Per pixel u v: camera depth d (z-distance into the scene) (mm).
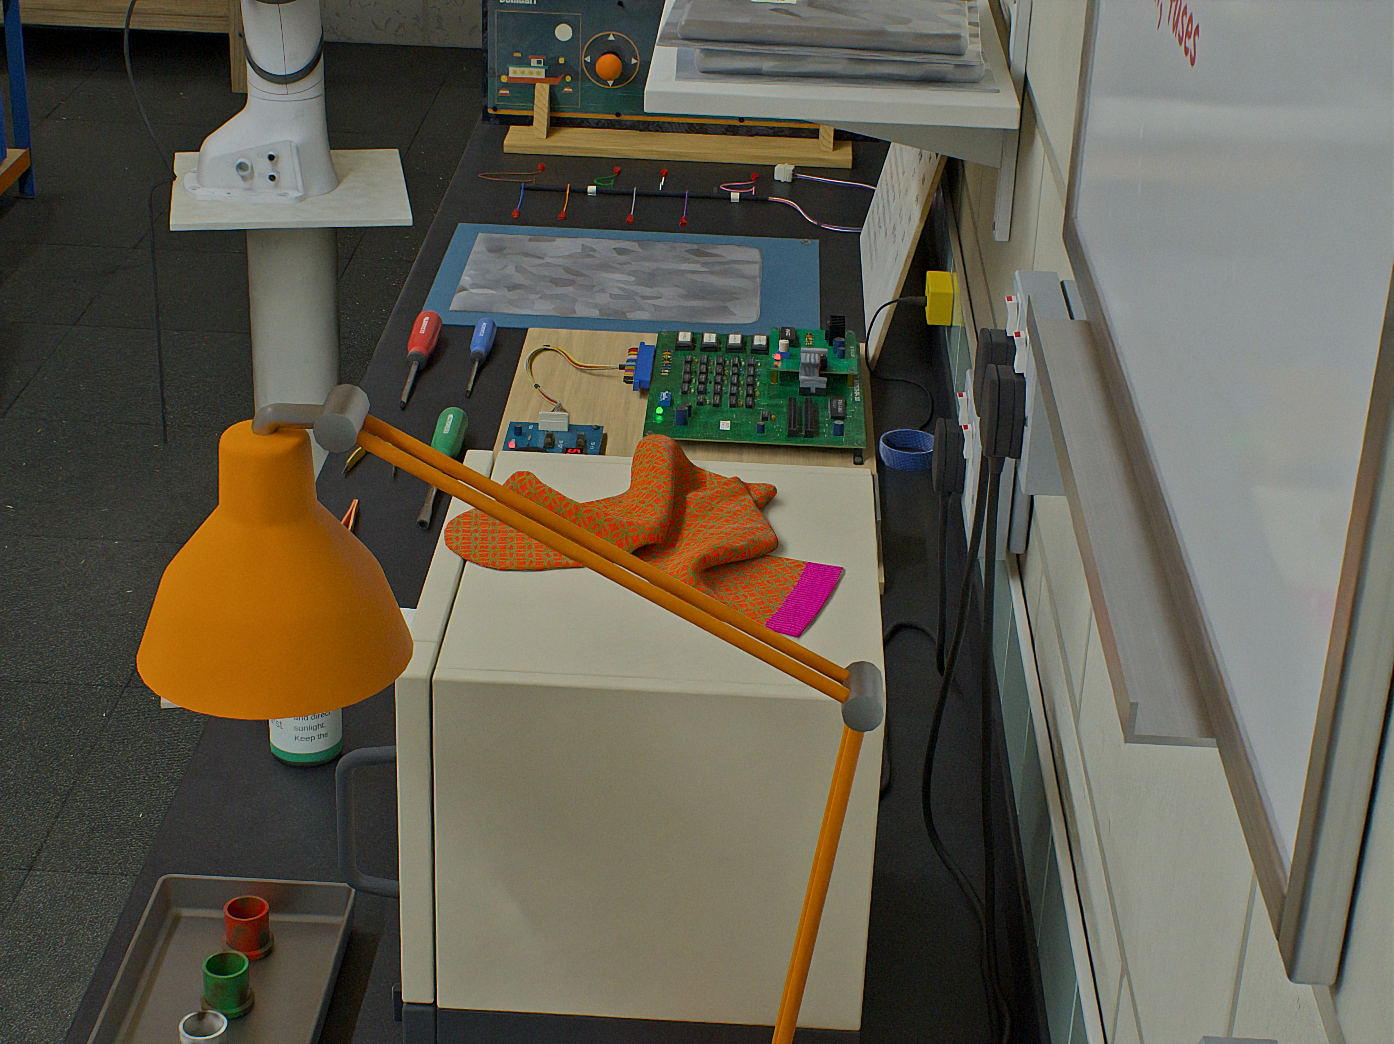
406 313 2585
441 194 5906
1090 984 1270
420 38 7206
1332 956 761
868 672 1112
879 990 1516
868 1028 1480
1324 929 756
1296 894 760
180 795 1695
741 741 1262
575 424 2275
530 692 1255
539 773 1276
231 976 1450
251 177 3431
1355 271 744
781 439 2245
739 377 2382
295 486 1061
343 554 1079
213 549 1065
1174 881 1064
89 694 3621
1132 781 1187
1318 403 784
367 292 5254
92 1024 1457
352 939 1546
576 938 1321
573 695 1255
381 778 1725
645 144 3142
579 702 1256
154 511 4209
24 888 3154
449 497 2163
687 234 2854
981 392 1436
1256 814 824
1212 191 989
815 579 1368
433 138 6339
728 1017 1340
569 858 1299
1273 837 806
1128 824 1193
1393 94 709
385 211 3406
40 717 3554
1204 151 1011
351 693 1069
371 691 1077
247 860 1624
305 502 1068
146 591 3932
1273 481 846
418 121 6479
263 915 1509
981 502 1496
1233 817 946
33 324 5008
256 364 3589
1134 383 1168
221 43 7157
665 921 1314
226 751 1751
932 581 2043
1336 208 773
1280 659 821
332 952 1526
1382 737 733
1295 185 834
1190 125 1048
